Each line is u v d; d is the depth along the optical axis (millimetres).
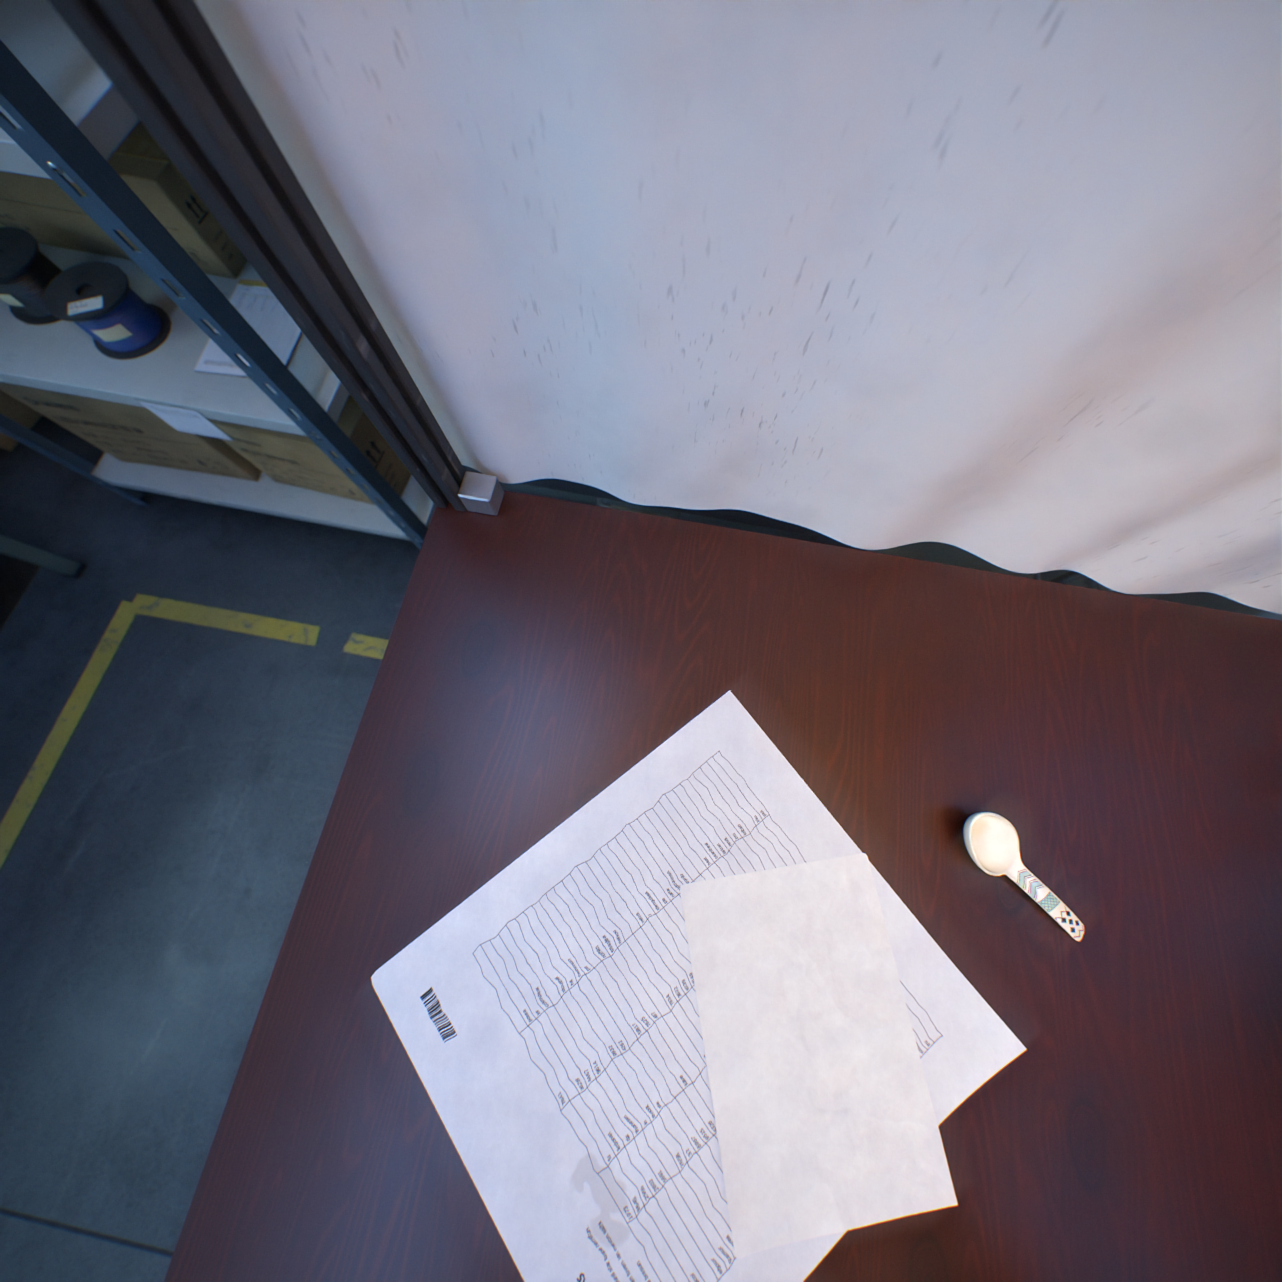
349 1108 311
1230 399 250
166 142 183
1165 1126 316
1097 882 359
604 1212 297
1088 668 408
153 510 1265
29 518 1251
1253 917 354
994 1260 294
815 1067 321
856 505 387
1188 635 419
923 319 241
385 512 1013
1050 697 400
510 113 194
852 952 341
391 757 376
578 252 239
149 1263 832
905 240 212
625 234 222
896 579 429
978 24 153
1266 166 159
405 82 191
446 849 357
